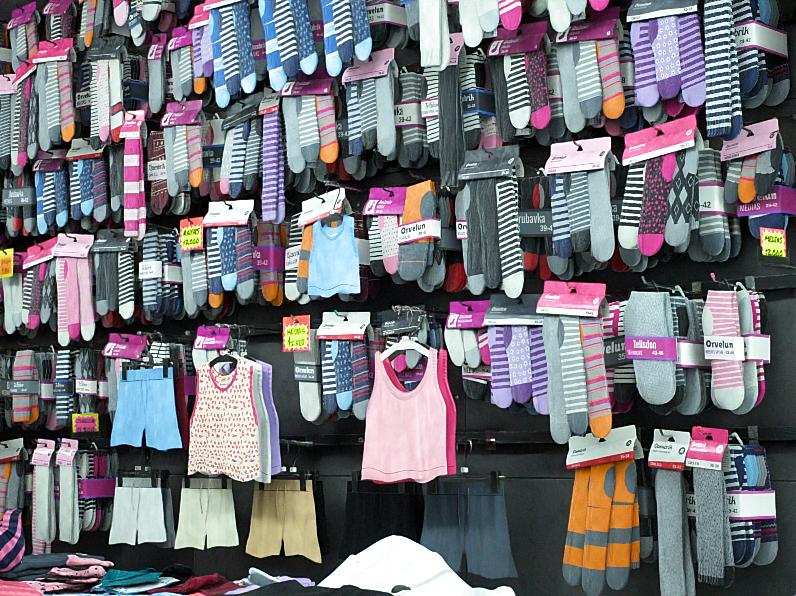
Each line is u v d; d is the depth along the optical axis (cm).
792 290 343.5
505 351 377.1
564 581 382.8
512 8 370.5
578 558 357.2
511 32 387.9
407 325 405.9
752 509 331.0
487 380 391.1
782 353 344.1
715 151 349.6
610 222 353.4
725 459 330.2
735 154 340.2
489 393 390.4
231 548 475.0
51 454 512.5
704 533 329.3
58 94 509.2
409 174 431.6
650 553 350.3
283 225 458.8
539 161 396.3
